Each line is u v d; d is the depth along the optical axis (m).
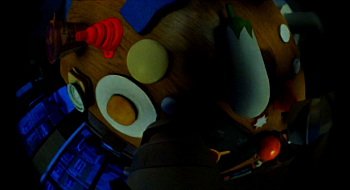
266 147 0.160
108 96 0.219
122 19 0.139
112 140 1.162
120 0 0.119
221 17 0.122
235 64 0.111
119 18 0.138
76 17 0.128
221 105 0.195
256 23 0.110
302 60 0.603
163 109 0.209
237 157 0.287
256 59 0.092
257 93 0.096
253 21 0.110
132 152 1.400
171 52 0.162
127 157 1.499
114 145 1.125
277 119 0.191
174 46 0.157
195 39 0.147
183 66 0.170
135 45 0.118
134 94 0.200
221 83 0.174
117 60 0.180
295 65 0.109
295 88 0.138
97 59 0.183
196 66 0.167
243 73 0.103
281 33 0.094
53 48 0.068
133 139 0.301
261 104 0.098
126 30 0.150
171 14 0.131
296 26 0.092
